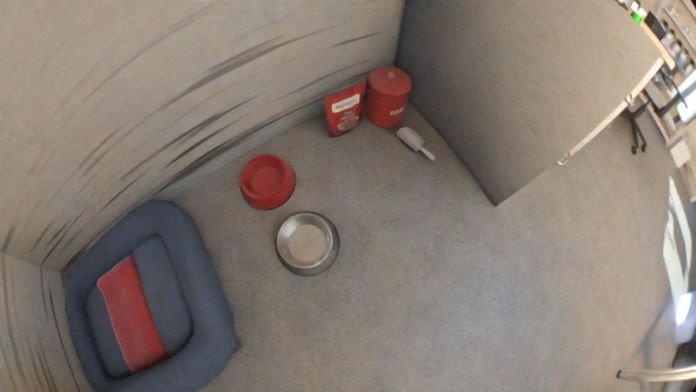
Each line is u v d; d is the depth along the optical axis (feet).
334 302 2.117
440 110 2.494
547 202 2.414
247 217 2.422
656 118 3.161
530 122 1.518
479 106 1.952
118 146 1.533
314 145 2.714
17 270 0.872
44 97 0.663
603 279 1.970
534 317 1.938
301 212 2.434
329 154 2.667
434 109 2.578
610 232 2.201
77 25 0.568
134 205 2.175
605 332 1.674
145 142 1.727
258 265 2.245
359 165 2.612
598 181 2.512
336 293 2.147
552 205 2.397
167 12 1.011
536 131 1.502
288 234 2.294
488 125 1.972
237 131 2.383
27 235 1.035
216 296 1.807
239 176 2.595
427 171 2.577
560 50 0.954
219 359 1.567
